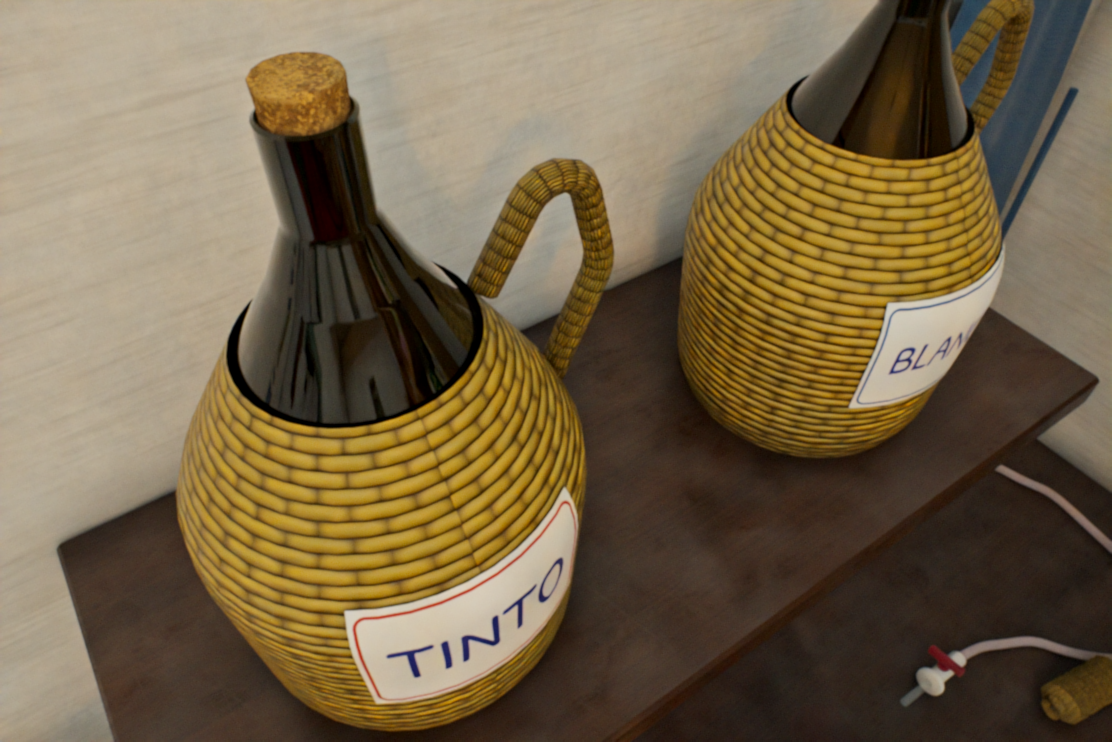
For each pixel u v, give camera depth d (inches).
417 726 16.48
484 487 13.10
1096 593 40.38
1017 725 35.94
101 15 14.05
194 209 17.20
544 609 15.59
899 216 17.40
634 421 23.26
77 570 19.87
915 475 22.03
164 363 19.12
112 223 16.38
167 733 17.25
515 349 14.36
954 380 24.46
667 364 24.83
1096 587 40.60
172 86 15.43
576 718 17.52
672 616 19.16
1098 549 42.10
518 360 14.26
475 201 21.62
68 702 24.52
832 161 17.50
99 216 16.14
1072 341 43.08
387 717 15.93
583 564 20.09
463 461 12.80
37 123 14.50
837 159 17.44
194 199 17.07
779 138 18.45
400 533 12.58
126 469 20.39
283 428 12.12
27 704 23.55
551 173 13.55
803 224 18.00
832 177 17.54
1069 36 31.26
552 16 19.43
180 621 18.98
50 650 22.74
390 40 17.41
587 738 17.24
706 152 26.00
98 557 20.13
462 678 15.09
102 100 14.88
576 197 14.30
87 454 19.44
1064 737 35.60
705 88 24.11
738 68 24.41
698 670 18.27
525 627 15.25
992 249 18.74
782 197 18.24
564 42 20.10
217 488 13.09
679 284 27.41
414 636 13.22
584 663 18.36
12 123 14.28
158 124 15.71
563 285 25.95
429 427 12.40
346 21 16.61
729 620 19.10
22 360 17.06
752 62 24.61
